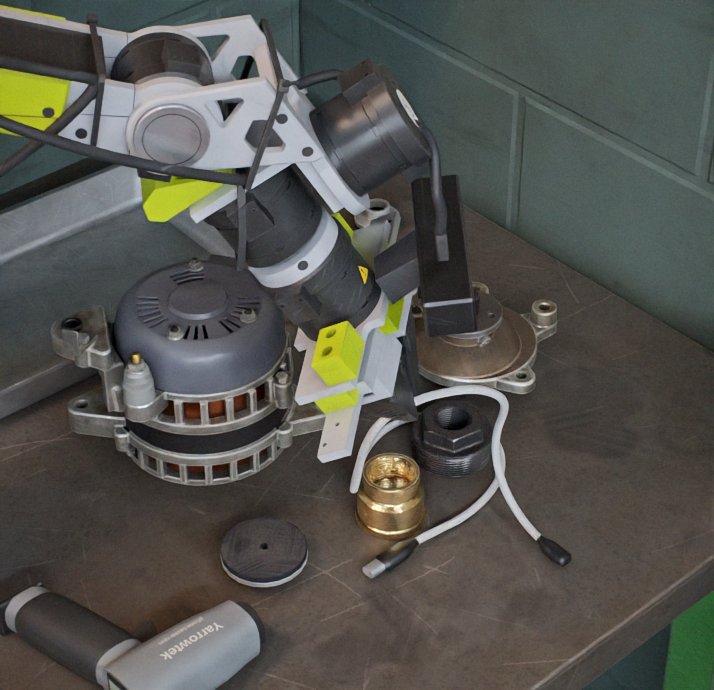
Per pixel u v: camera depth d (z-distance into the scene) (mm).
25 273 1523
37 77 944
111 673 1128
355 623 1213
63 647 1162
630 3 1425
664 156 1467
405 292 1089
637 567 1255
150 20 1647
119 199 1594
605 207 1546
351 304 1078
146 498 1309
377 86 1010
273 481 1323
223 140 982
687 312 1524
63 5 1572
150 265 1532
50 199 1550
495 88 1590
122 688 1119
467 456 1313
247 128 980
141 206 1601
